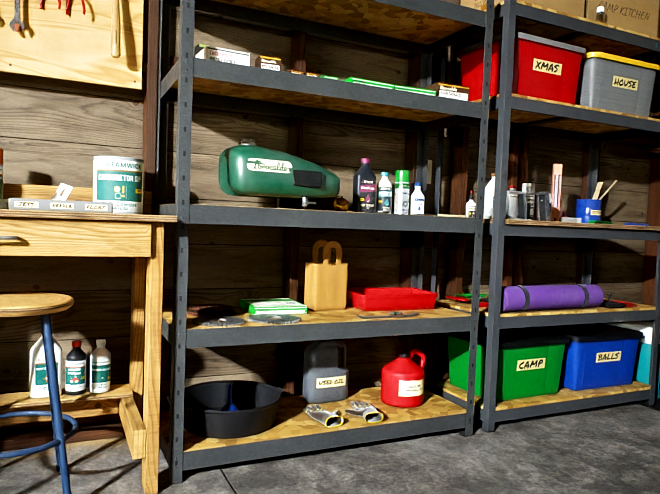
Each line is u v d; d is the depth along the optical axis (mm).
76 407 2058
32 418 1998
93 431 2159
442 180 2896
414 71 2721
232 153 1999
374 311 2349
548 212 2570
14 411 1972
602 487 1930
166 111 2187
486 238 3042
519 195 2572
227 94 2250
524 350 2537
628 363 2857
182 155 1788
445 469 2025
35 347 1943
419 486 1885
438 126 2599
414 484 1898
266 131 2478
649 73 2785
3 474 1856
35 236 1562
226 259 2434
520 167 3021
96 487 1792
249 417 1975
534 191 2946
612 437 2406
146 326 1776
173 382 1816
